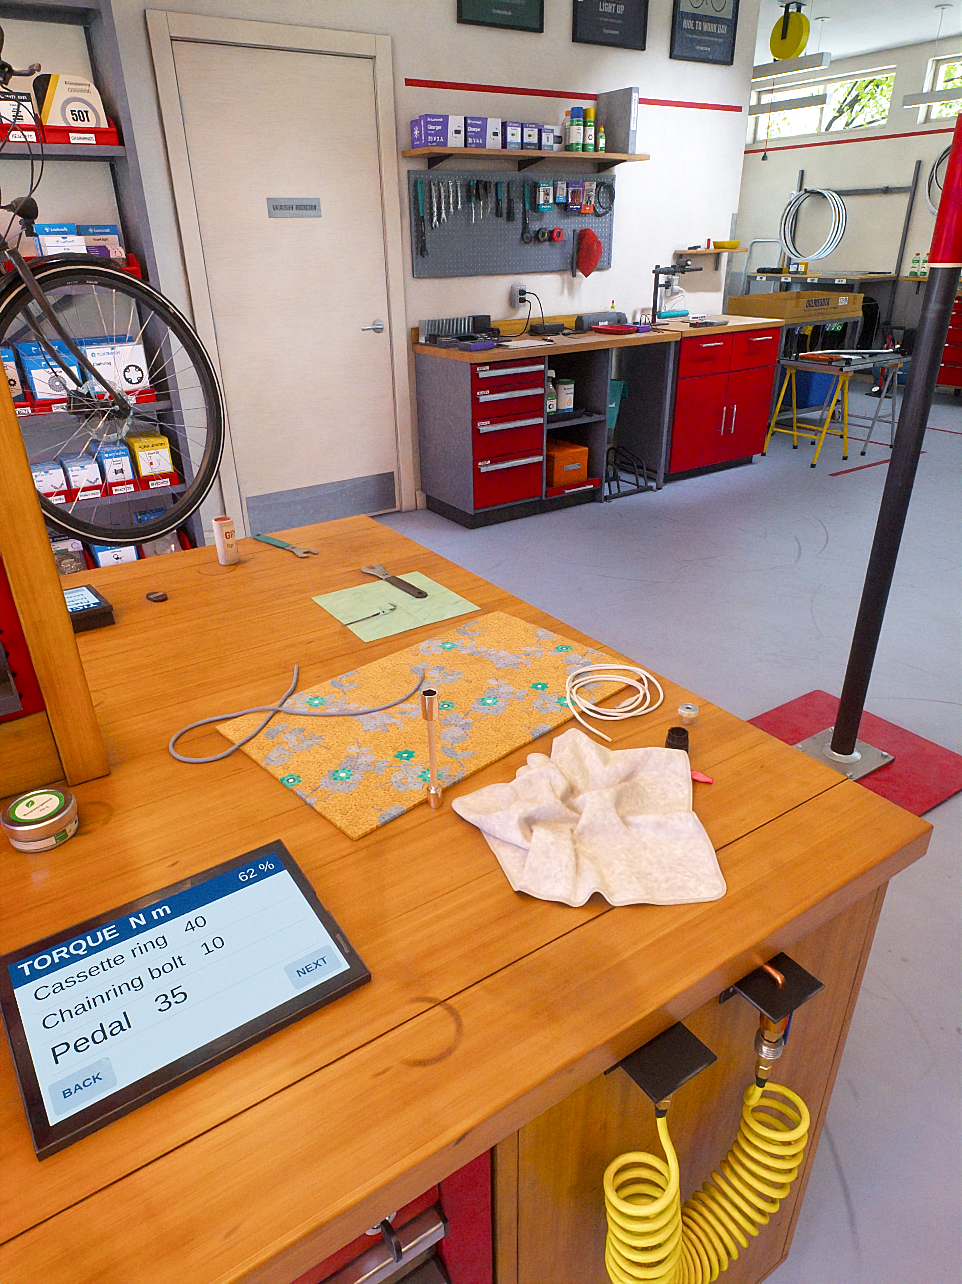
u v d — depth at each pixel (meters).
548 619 1.300
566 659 1.167
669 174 4.882
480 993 0.663
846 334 7.661
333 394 4.238
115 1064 0.596
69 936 0.686
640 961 0.689
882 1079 1.526
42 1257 0.497
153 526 2.241
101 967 0.662
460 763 0.943
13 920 0.745
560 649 1.195
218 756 0.966
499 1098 0.582
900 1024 1.630
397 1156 0.547
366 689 1.101
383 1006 0.654
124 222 3.429
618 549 4.088
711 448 5.178
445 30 3.884
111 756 0.979
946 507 4.588
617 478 4.850
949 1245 1.276
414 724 1.020
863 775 2.337
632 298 5.067
